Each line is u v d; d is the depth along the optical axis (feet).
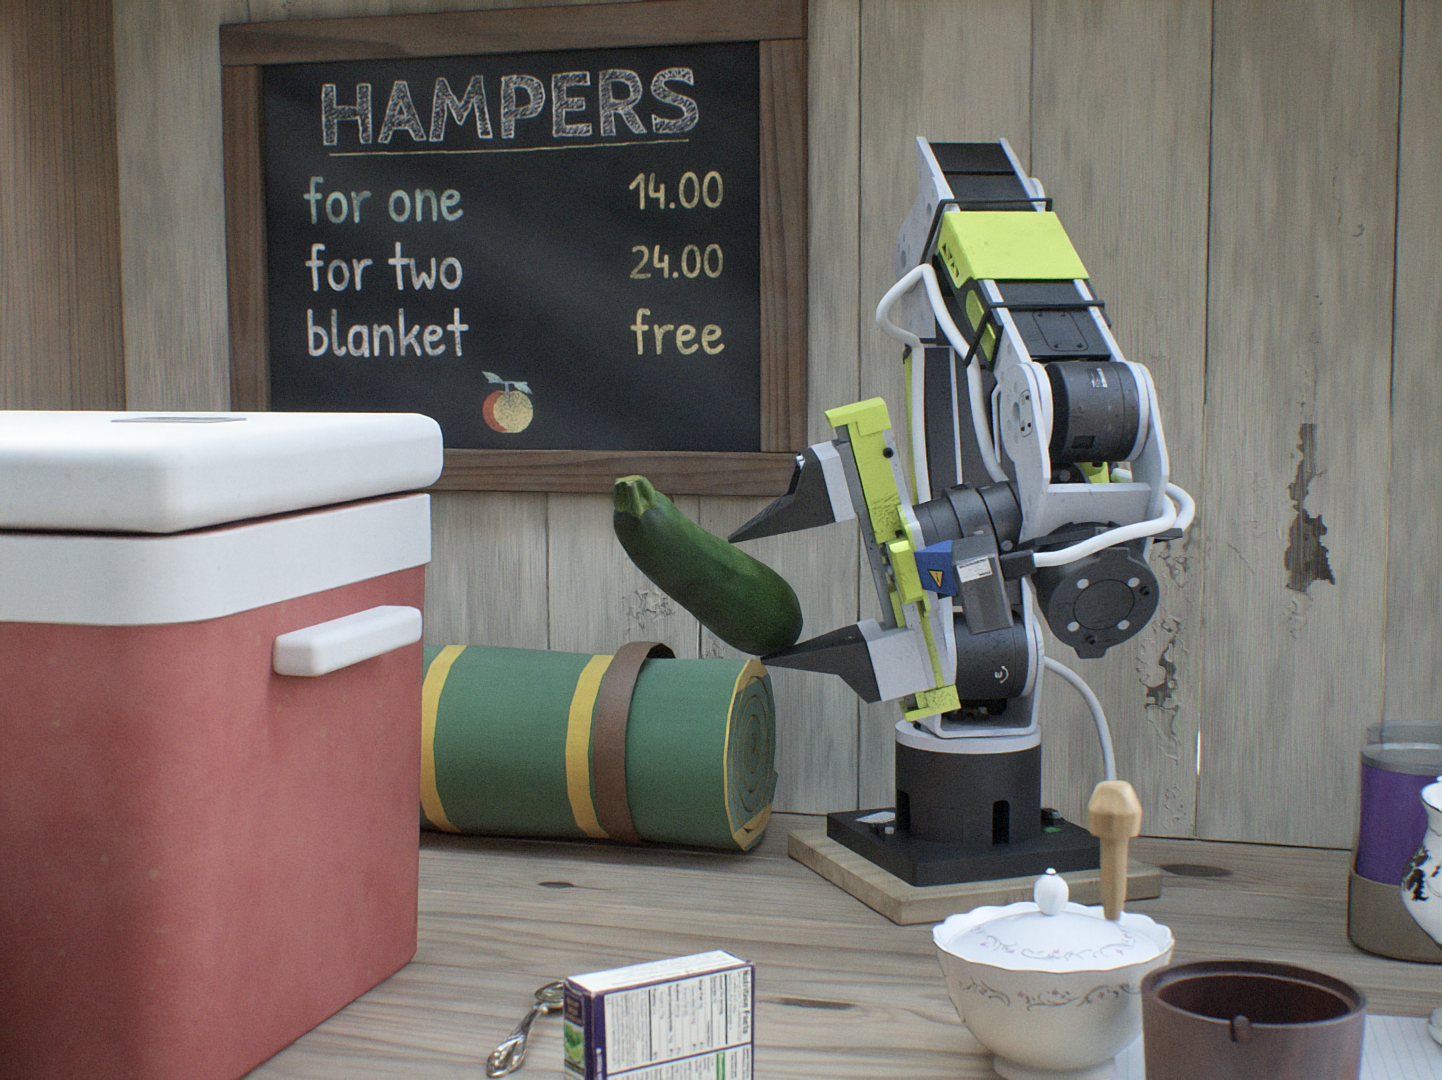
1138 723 4.740
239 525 3.195
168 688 3.035
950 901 4.093
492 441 5.112
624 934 4.023
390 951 3.737
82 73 5.221
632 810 4.533
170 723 3.043
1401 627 4.549
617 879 4.426
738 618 3.774
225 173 5.224
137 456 2.968
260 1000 3.278
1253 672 4.653
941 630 4.236
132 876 3.063
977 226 4.062
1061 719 4.792
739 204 4.867
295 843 3.363
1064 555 3.537
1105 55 4.616
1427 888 3.296
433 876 4.459
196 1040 3.128
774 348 4.846
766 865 4.535
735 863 4.553
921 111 4.749
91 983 3.104
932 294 4.102
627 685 4.520
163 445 2.973
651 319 4.959
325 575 3.396
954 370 4.308
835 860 4.361
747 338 4.894
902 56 4.749
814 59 4.810
